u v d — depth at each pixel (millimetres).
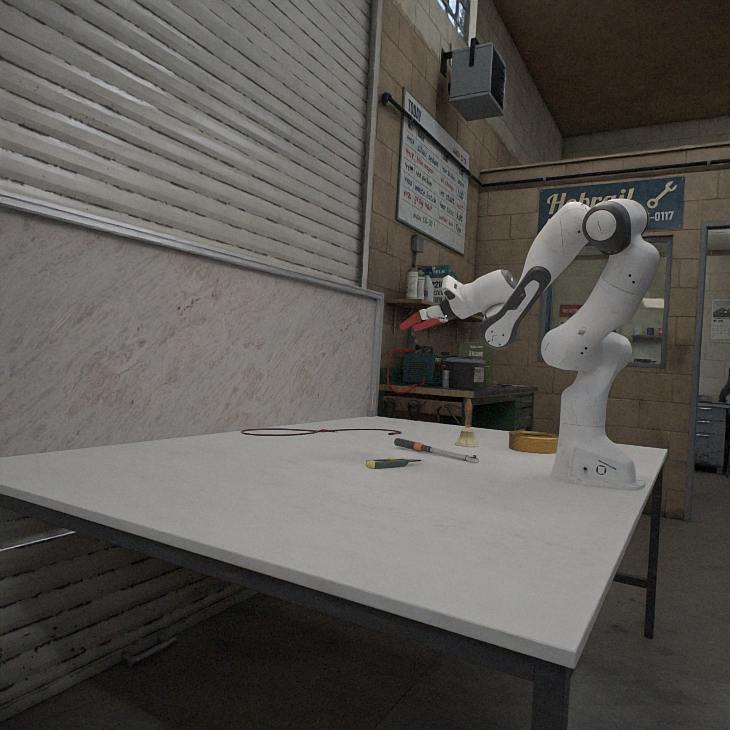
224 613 2177
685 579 2833
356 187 2983
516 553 854
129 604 1832
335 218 2809
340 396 2585
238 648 1926
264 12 2315
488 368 3588
